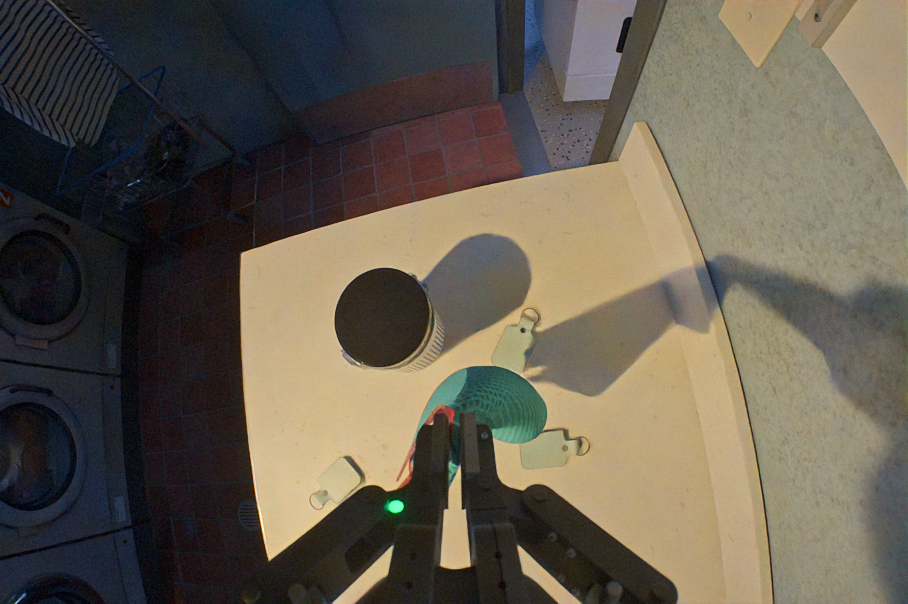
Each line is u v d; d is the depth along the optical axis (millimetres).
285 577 86
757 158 267
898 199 144
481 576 86
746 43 225
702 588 379
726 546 374
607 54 1137
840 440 217
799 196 230
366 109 1485
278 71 1182
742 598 330
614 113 517
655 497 419
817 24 151
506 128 1554
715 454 397
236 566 1264
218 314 1526
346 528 103
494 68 1383
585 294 488
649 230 484
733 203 318
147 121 969
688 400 440
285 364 517
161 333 1551
